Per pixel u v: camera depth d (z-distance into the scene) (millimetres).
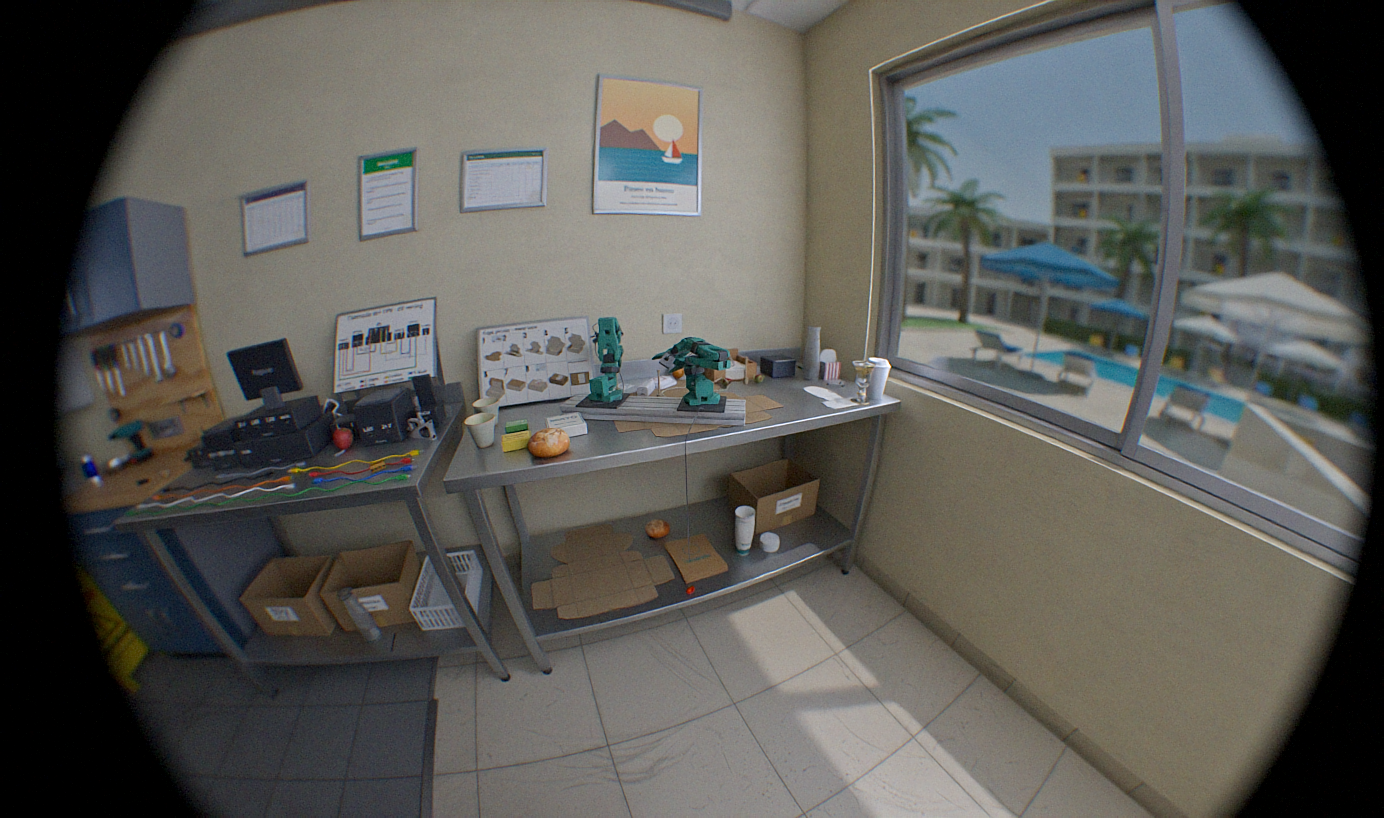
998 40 647
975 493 1079
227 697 467
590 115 1136
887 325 1468
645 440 978
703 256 1538
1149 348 572
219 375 711
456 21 748
